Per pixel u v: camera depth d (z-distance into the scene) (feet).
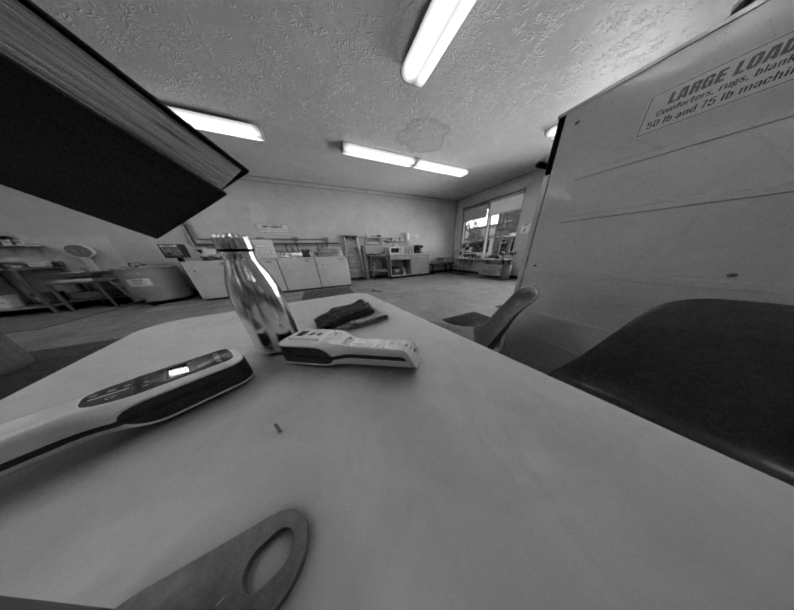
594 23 3.988
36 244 8.629
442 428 0.547
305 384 0.753
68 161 0.302
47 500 0.410
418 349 0.995
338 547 0.331
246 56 4.418
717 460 0.444
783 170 1.007
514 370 0.797
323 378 0.786
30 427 0.435
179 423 0.592
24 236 8.413
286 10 3.615
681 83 1.199
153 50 4.229
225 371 0.684
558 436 0.513
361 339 0.899
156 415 0.564
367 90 5.446
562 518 0.358
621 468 0.435
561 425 0.544
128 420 0.525
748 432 1.035
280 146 8.080
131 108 0.264
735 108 1.076
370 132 7.340
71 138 0.264
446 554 0.320
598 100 1.525
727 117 1.101
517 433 0.525
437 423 0.564
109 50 4.200
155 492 0.418
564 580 0.291
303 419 0.592
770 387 0.992
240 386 0.753
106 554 0.332
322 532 0.350
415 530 0.348
